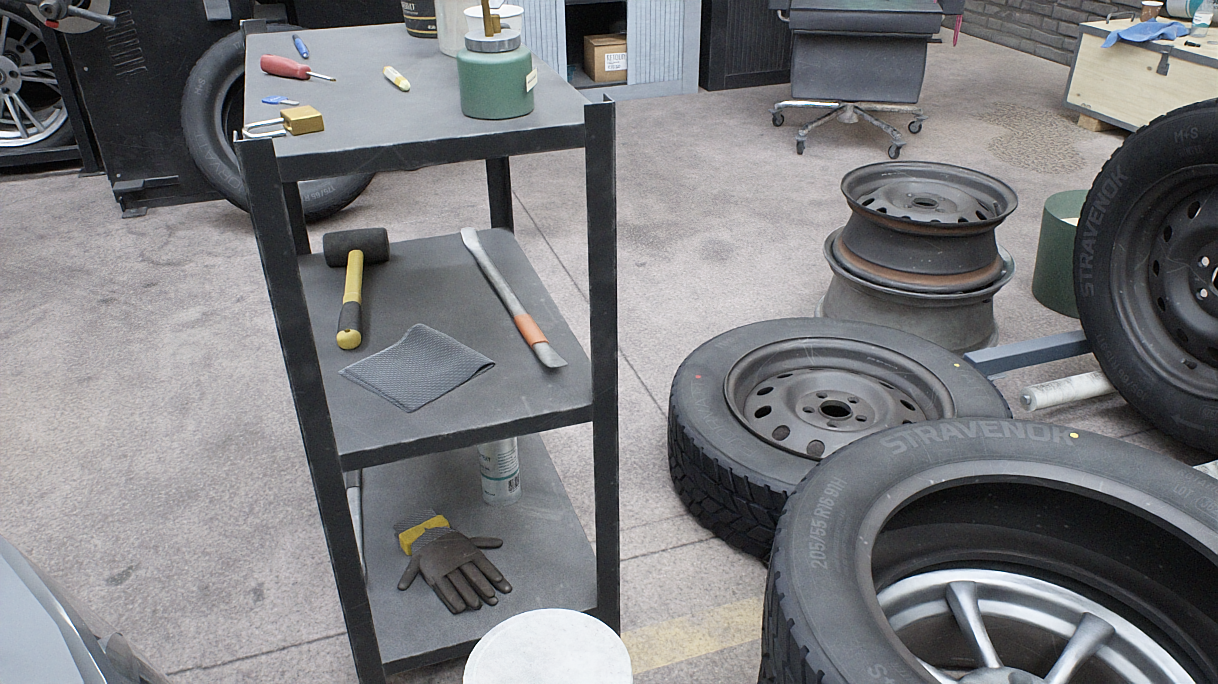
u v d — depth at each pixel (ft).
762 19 13.120
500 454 4.820
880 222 6.549
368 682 4.107
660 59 12.903
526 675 3.666
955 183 7.239
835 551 3.283
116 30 8.762
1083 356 6.922
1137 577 3.999
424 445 3.592
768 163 10.682
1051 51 14.667
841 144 11.250
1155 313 5.781
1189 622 3.791
